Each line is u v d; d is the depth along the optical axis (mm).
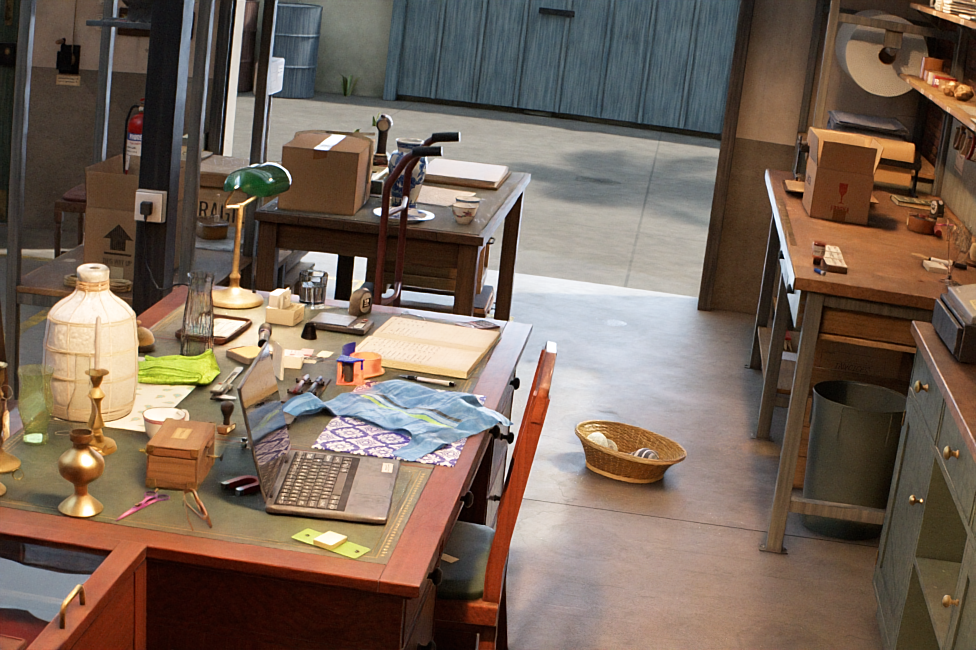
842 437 5123
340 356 3585
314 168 5196
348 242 5245
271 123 12547
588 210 10329
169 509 2770
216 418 3259
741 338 7613
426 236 5189
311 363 3709
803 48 7637
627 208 10585
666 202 11017
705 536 5116
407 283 6904
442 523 2881
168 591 2671
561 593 4552
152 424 3022
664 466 5477
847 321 4847
